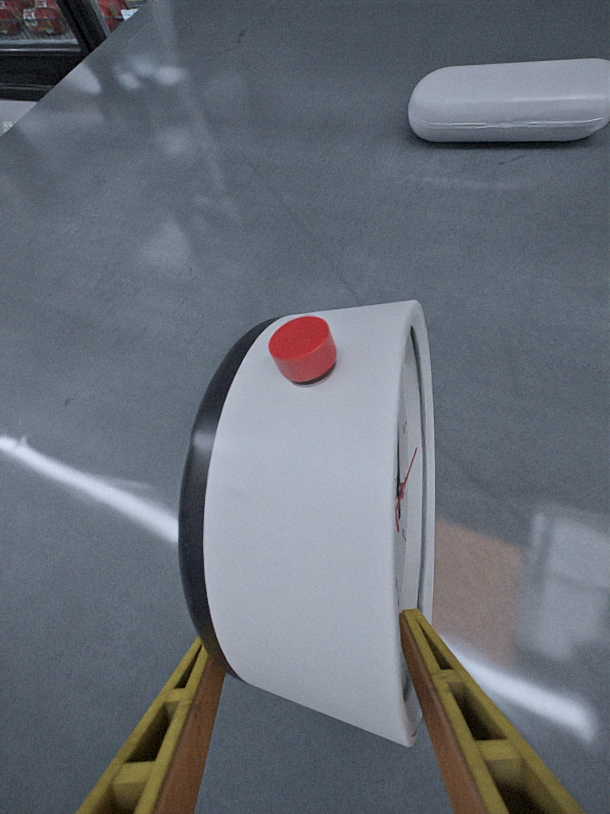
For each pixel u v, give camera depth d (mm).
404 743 59
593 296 229
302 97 382
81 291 306
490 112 277
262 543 56
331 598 51
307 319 61
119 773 54
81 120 436
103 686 179
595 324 221
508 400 209
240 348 77
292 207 310
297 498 55
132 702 174
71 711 177
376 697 53
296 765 155
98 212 351
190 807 59
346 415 56
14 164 416
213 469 62
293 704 164
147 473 224
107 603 195
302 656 56
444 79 286
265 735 161
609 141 284
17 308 309
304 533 53
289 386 63
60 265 325
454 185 291
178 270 299
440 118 289
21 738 175
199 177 350
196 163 361
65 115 448
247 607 58
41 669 187
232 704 168
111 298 297
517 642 161
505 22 381
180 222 325
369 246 277
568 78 262
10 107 1390
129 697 175
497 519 183
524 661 158
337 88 379
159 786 52
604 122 270
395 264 265
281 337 60
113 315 288
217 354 255
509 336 226
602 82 256
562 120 269
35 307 306
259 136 364
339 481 52
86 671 183
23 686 185
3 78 1311
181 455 226
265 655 60
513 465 193
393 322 67
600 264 238
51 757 170
